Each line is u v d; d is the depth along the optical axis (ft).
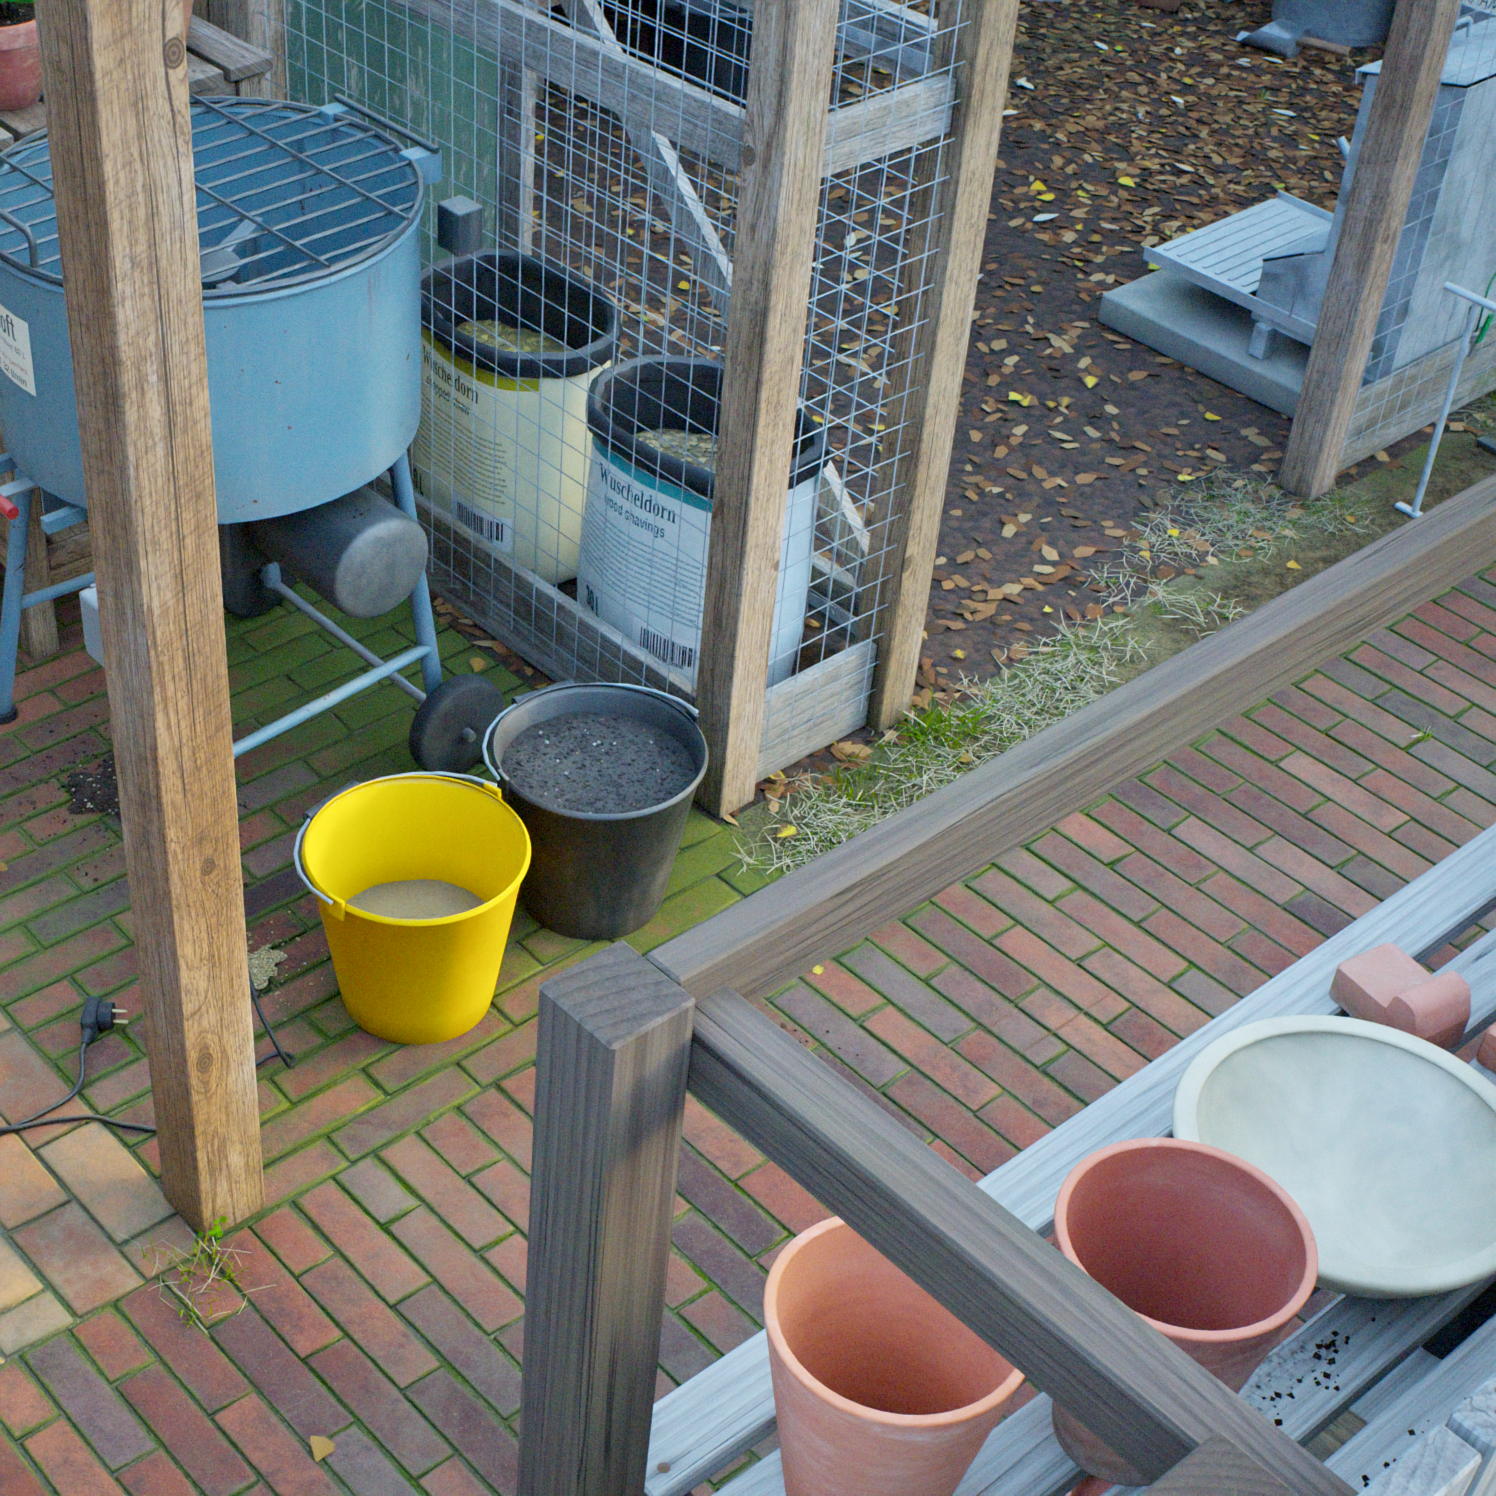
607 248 15.520
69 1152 9.542
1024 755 3.366
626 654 11.284
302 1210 9.316
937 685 11.880
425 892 10.224
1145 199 16.124
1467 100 12.283
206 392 6.939
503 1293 8.999
